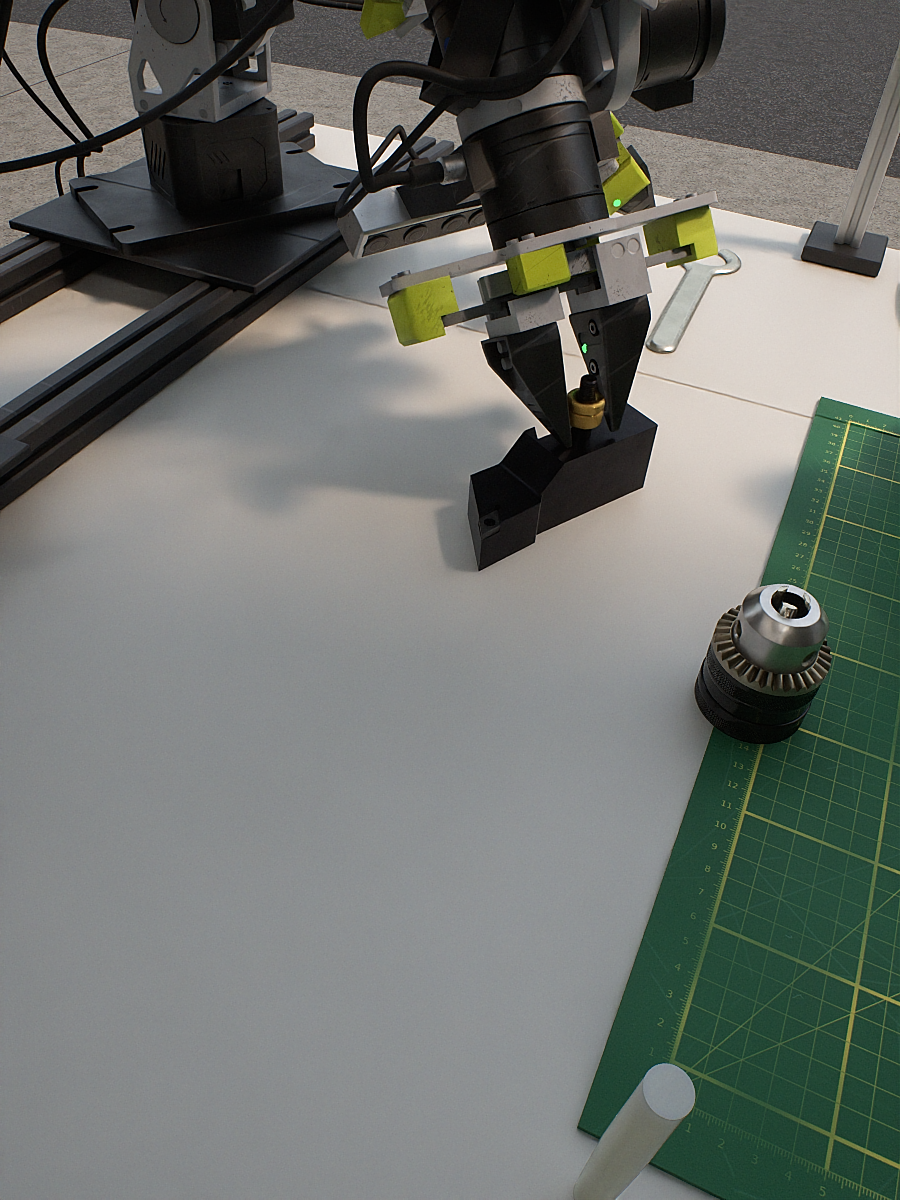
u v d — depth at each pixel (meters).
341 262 0.665
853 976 0.297
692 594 0.428
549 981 0.295
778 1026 0.284
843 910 0.314
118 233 0.581
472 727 0.367
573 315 0.439
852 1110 0.267
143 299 0.612
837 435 0.526
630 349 0.427
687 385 0.563
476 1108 0.266
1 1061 0.269
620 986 0.294
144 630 0.397
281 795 0.340
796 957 0.301
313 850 0.325
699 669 0.395
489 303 0.402
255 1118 0.261
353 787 0.344
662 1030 0.282
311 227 0.620
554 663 0.394
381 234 0.486
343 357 0.568
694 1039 0.281
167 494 0.464
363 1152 0.256
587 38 0.375
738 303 0.647
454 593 0.422
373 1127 0.261
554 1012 0.287
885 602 0.427
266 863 0.320
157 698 0.370
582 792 0.347
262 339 0.580
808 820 0.339
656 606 0.422
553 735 0.366
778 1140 0.260
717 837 0.333
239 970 0.293
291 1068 0.272
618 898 0.317
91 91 3.573
